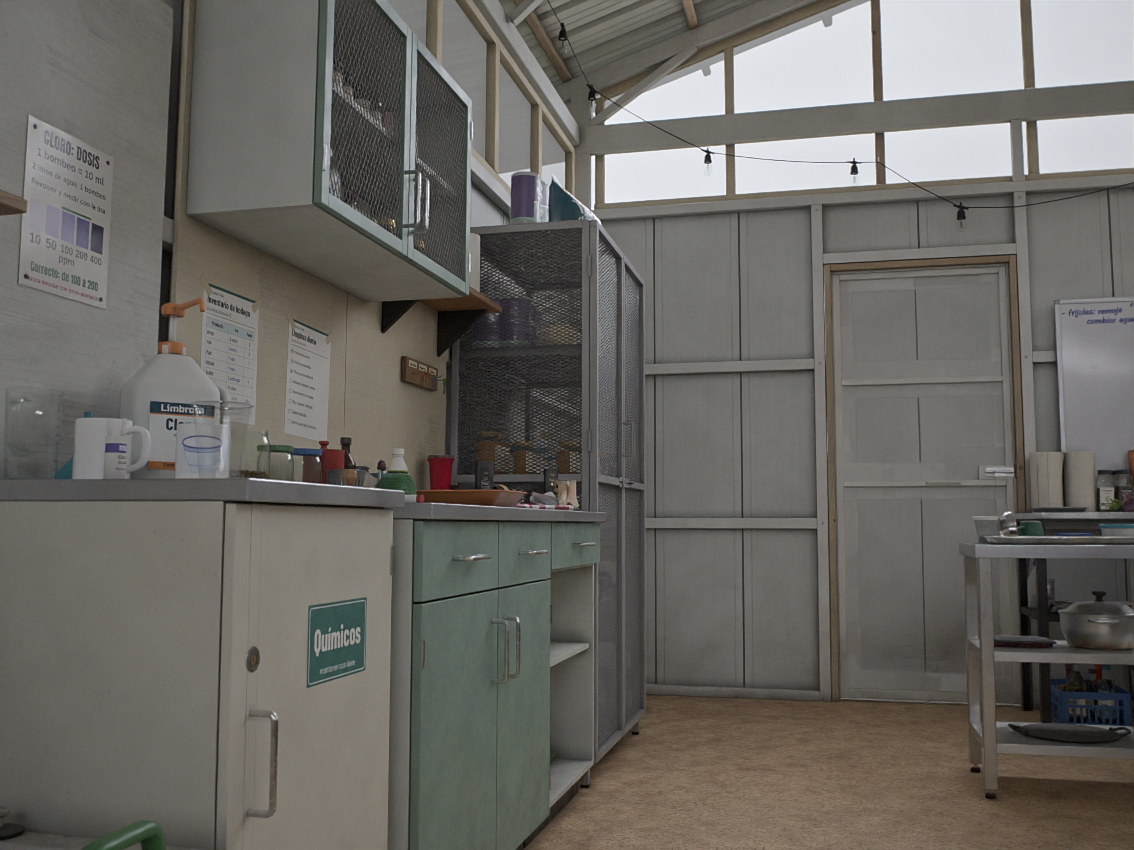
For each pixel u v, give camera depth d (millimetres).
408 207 2452
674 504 5297
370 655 1742
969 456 5000
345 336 2784
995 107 5045
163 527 1376
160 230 2014
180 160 2086
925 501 5029
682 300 5384
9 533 1434
